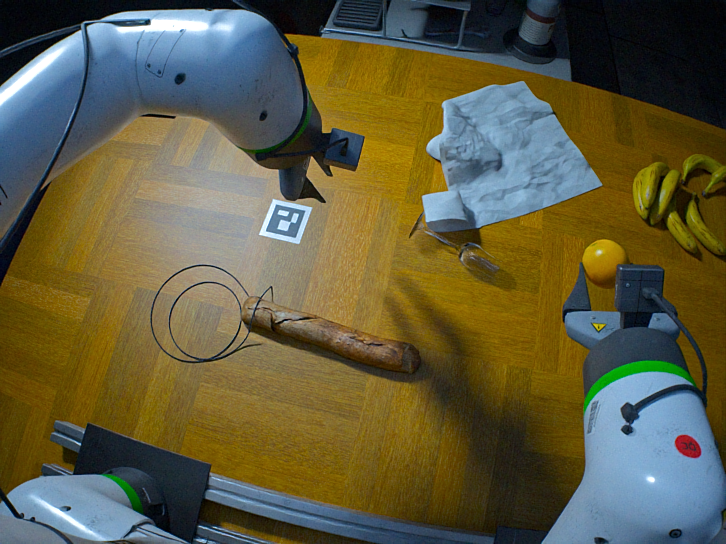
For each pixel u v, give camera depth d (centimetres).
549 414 73.5
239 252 85.8
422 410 74.2
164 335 79.3
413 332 79.5
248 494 65.2
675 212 85.3
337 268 84.4
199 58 32.4
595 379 34.3
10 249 126.1
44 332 79.2
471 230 87.4
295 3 237.0
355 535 62.9
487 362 77.3
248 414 73.9
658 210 85.3
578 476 69.1
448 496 68.6
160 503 62.3
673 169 86.8
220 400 74.8
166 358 77.6
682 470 21.8
